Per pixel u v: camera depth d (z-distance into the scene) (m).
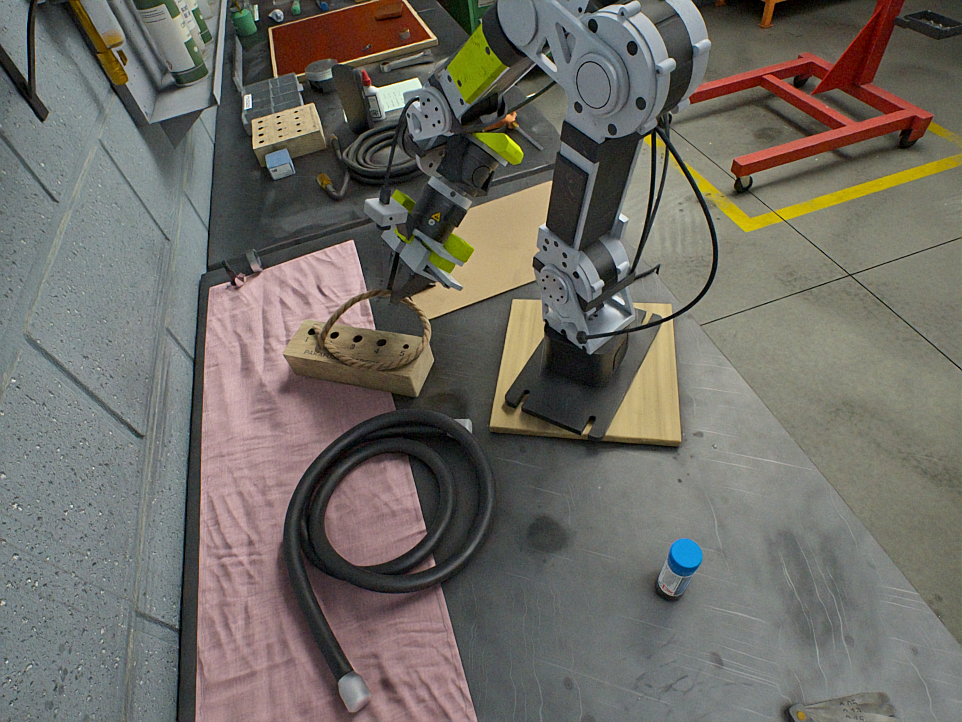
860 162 2.341
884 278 1.893
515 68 0.475
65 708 0.383
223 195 1.146
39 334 0.488
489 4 2.867
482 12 2.887
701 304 1.932
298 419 0.701
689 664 0.468
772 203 2.239
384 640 0.514
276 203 1.094
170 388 0.712
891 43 3.023
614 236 0.550
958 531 1.325
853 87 2.493
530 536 0.562
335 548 0.581
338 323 0.808
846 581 0.492
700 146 2.583
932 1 3.328
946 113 2.502
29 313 0.486
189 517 0.631
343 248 0.928
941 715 0.417
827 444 1.526
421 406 0.689
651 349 0.681
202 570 0.585
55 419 0.474
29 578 0.391
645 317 0.716
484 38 0.435
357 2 1.910
